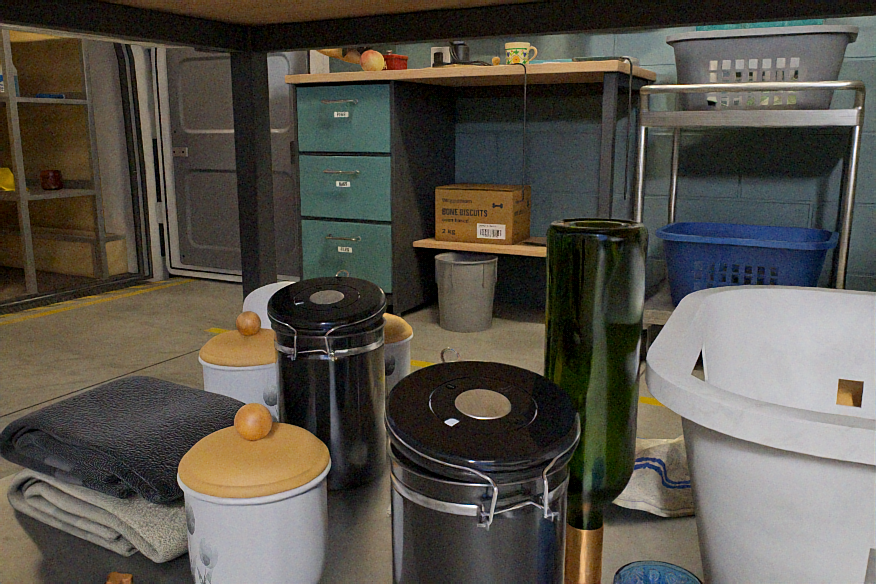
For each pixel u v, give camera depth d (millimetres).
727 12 786
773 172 2482
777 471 409
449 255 2693
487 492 445
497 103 2895
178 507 689
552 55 2760
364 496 788
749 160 2510
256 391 870
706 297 654
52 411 726
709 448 446
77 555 677
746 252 2086
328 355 748
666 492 780
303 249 2848
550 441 452
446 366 534
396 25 970
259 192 1130
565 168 2815
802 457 397
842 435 366
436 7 923
